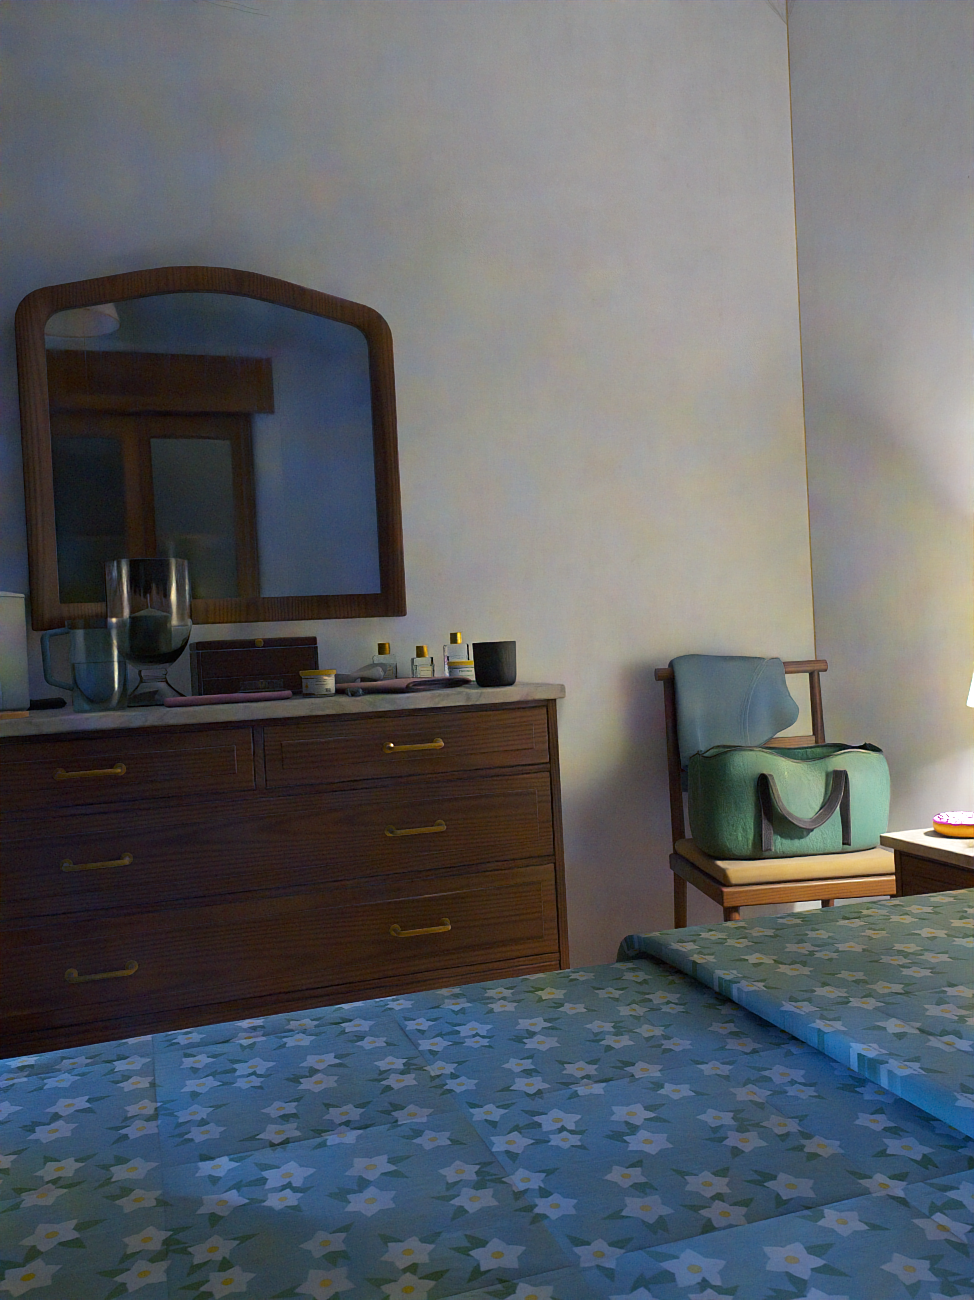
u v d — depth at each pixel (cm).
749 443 282.7
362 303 250.9
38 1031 181.9
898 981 105.4
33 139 229.4
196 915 189.8
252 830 192.6
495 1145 80.8
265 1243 69.2
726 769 231.2
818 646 286.5
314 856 196.0
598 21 270.6
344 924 197.6
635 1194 72.8
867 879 226.4
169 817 188.6
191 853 189.3
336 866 197.6
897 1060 86.2
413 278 254.8
